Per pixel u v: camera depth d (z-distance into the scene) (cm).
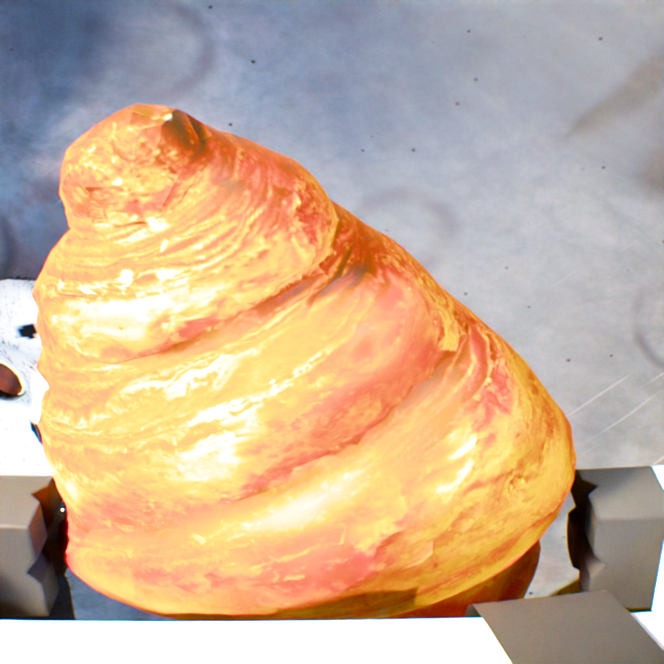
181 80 45.4
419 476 12.6
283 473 12.7
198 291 11.5
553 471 14.0
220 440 12.3
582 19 44.5
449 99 45.6
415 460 12.6
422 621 11.0
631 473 15.3
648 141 46.1
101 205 11.2
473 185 46.7
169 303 11.6
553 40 44.8
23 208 47.1
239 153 11.5
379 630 10.8
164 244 11.3
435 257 47.7
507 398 13.2
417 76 45.3
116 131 10.8
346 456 12.7
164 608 14.0
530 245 47.5
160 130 10.7
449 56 45.0
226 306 11.7
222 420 12.2
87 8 44.4
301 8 44.4
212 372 12.1
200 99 45.6
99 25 44.7
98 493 13.3
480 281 48.1
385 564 12.9
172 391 12.3
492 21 44.5
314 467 12.7
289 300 12.0
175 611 13.9
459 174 46.6
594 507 14.5
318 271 12.1
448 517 12.8
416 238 47.5
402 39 44.8
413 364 12.6
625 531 14.3
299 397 12.1
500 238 47.5
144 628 10.9
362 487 12.6
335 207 12.8
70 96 45.6
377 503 12.6
